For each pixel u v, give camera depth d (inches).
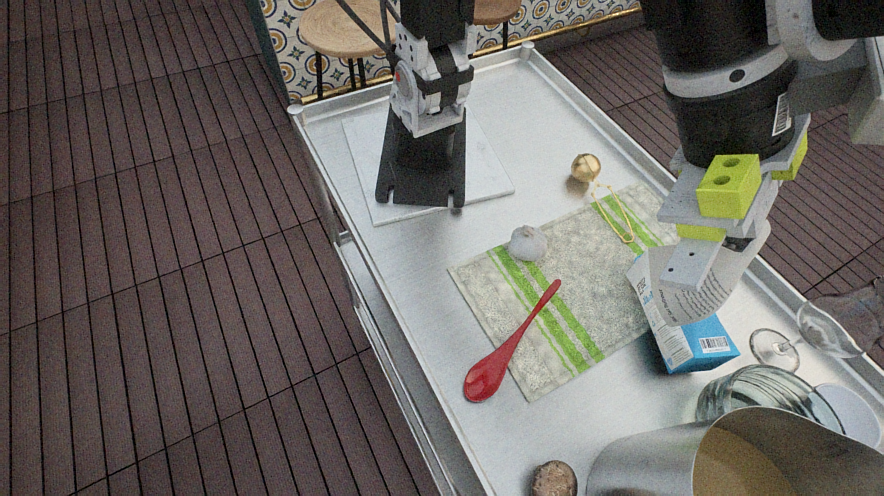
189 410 48.57
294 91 70.74
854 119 7.38
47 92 76.31
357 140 24.85
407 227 22.08
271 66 79.39
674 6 7.22
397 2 67.58
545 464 15.27
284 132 74.72
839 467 11.43
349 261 37.14
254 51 89.06
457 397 17.46
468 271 20.66
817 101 8.16
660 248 15.11
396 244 21.45
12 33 85.18
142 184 66.20
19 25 86.81
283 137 74.02
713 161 8.74
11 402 48.12
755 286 21.51
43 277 56.47
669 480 11.07
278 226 63.57
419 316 19.35
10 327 52.72
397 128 21.40
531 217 23.02
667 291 15.00
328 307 56.84
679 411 17.76
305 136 23.93
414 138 21.49
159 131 72.81
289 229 63.40
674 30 7.92
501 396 17.60
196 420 48.04
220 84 80.80
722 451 13.32
